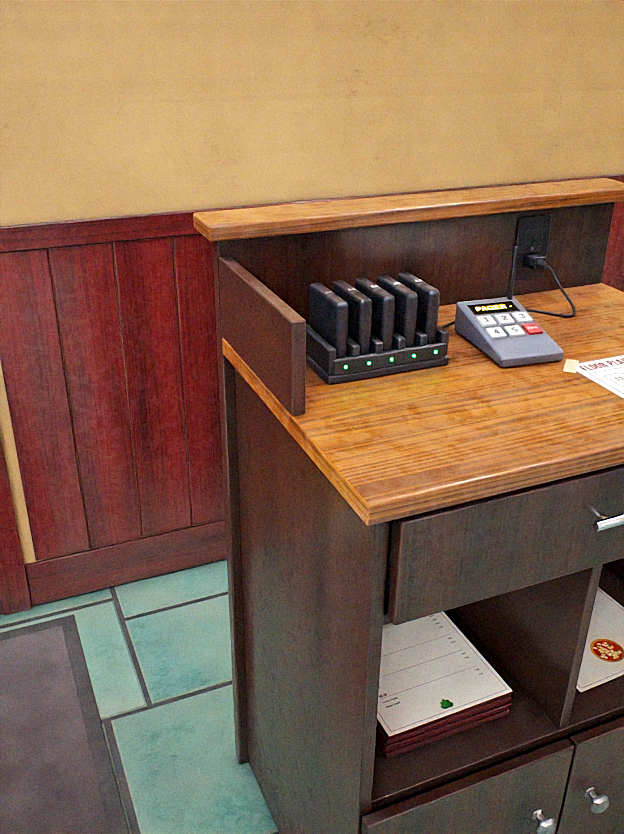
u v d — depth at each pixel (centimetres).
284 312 102.8
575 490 100.3
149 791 169.2
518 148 219.1
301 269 130.8
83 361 195.6
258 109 187.3
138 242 188.7
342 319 111.9
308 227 124.9
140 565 227.0
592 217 149.7
